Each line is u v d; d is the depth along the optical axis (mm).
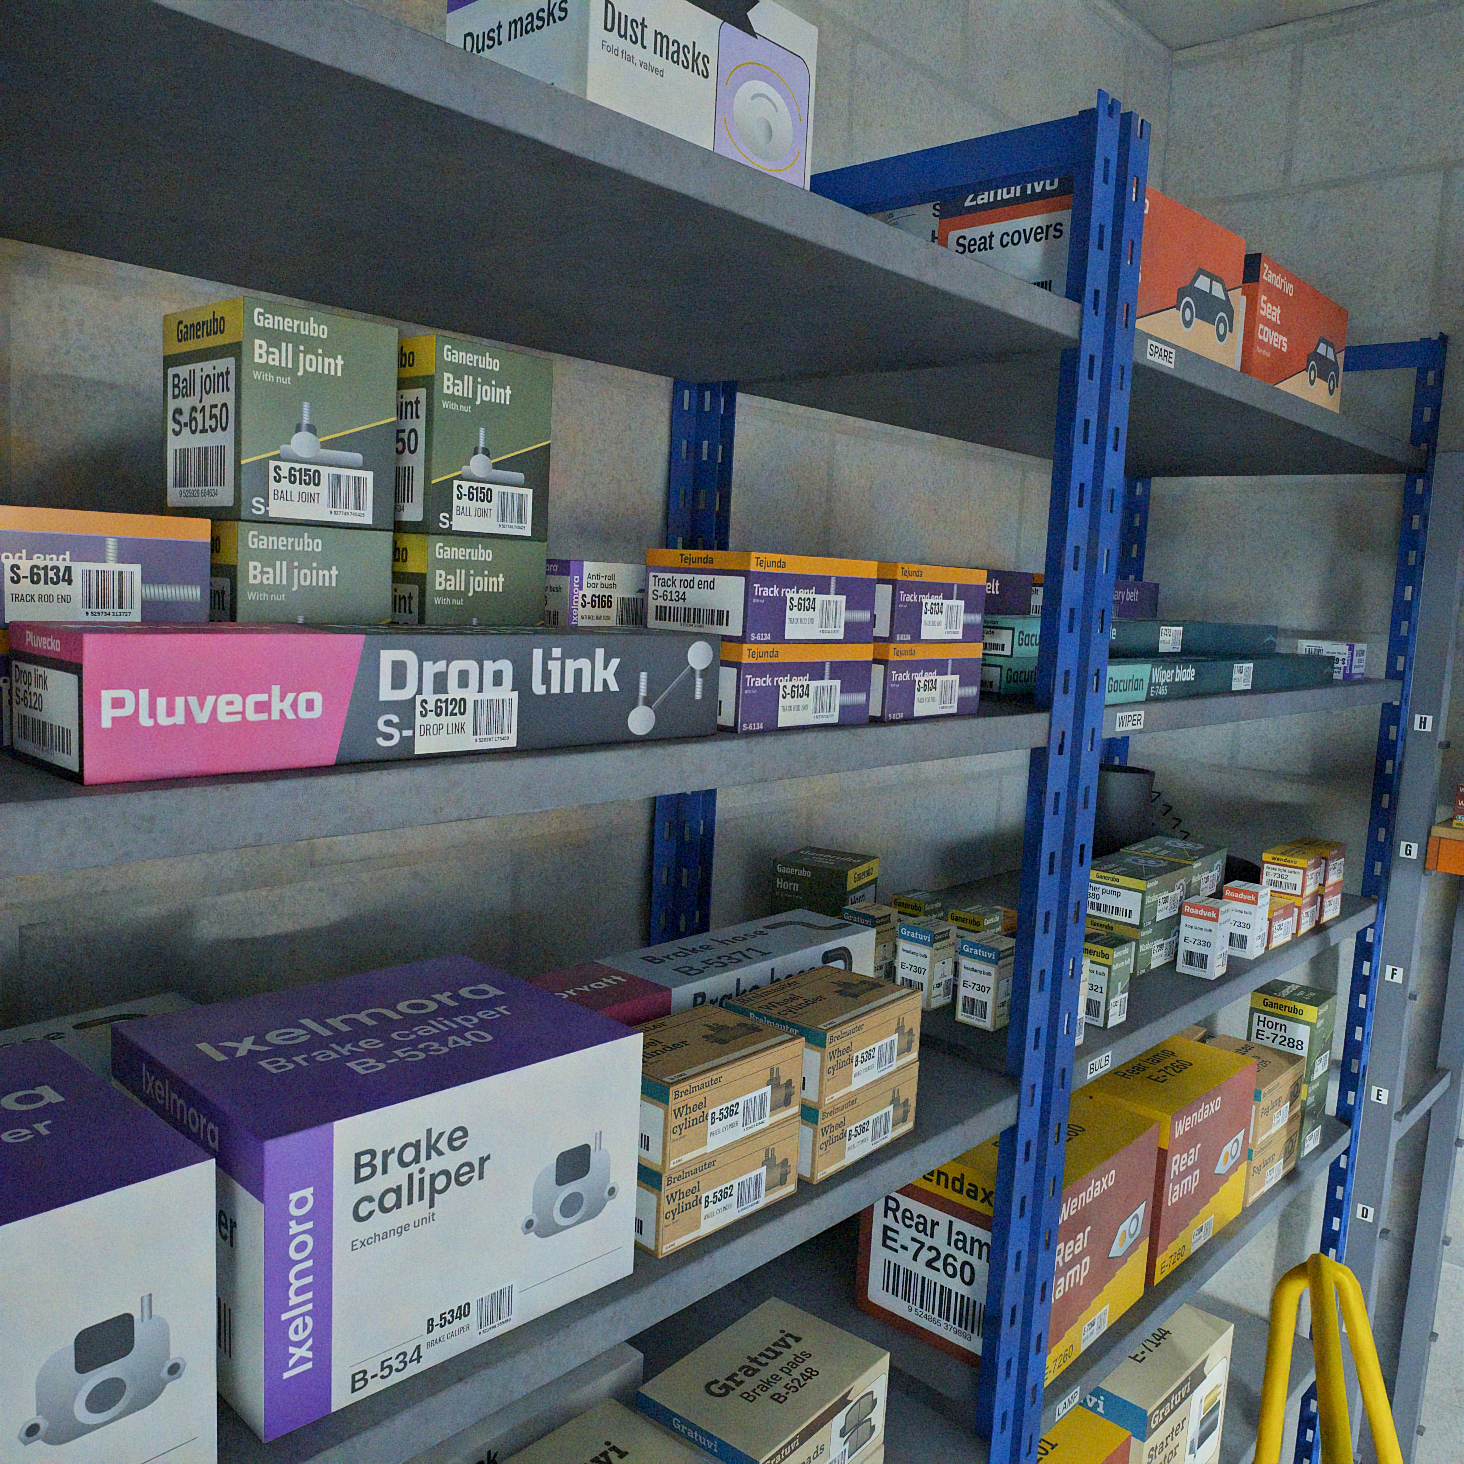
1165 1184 1372
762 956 989
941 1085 1055
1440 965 1818
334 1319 602
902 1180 927
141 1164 538
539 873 1234
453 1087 637
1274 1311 1330
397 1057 671
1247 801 1997
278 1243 576
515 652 633
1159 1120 1370
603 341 1085
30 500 858
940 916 1369
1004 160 1043
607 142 614
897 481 1595
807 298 883
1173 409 1300
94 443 885
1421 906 1469
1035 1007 1043
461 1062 669
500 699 629
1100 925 1409
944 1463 1084
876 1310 1297
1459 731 1786
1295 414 1337
